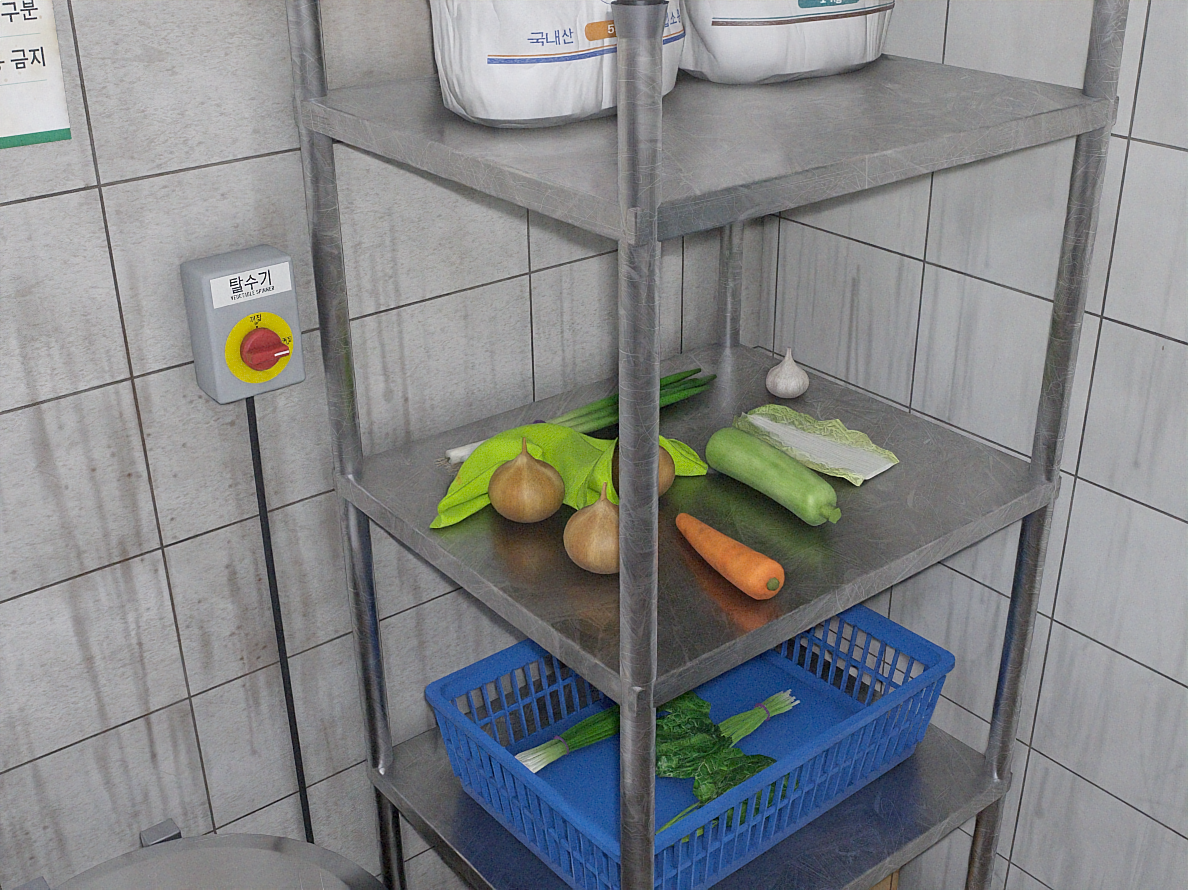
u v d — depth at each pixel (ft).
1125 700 5.222
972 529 4.568
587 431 5.143
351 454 4.898
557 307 5.491
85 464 4.435
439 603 5.641
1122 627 5.138
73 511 4.465
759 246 6.120
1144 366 4.745
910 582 5.990
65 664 4.639
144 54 4.095
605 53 3.863
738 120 3.944
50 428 4.317
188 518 4.751
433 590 5.595
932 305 5.441
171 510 4.697
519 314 5.379
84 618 4.625
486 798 5.217
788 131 3.811
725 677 6.046
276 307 4.456
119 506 4.566
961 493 4.732
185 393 4.578
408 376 5.142
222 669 5.063
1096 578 5.172
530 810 4.922
